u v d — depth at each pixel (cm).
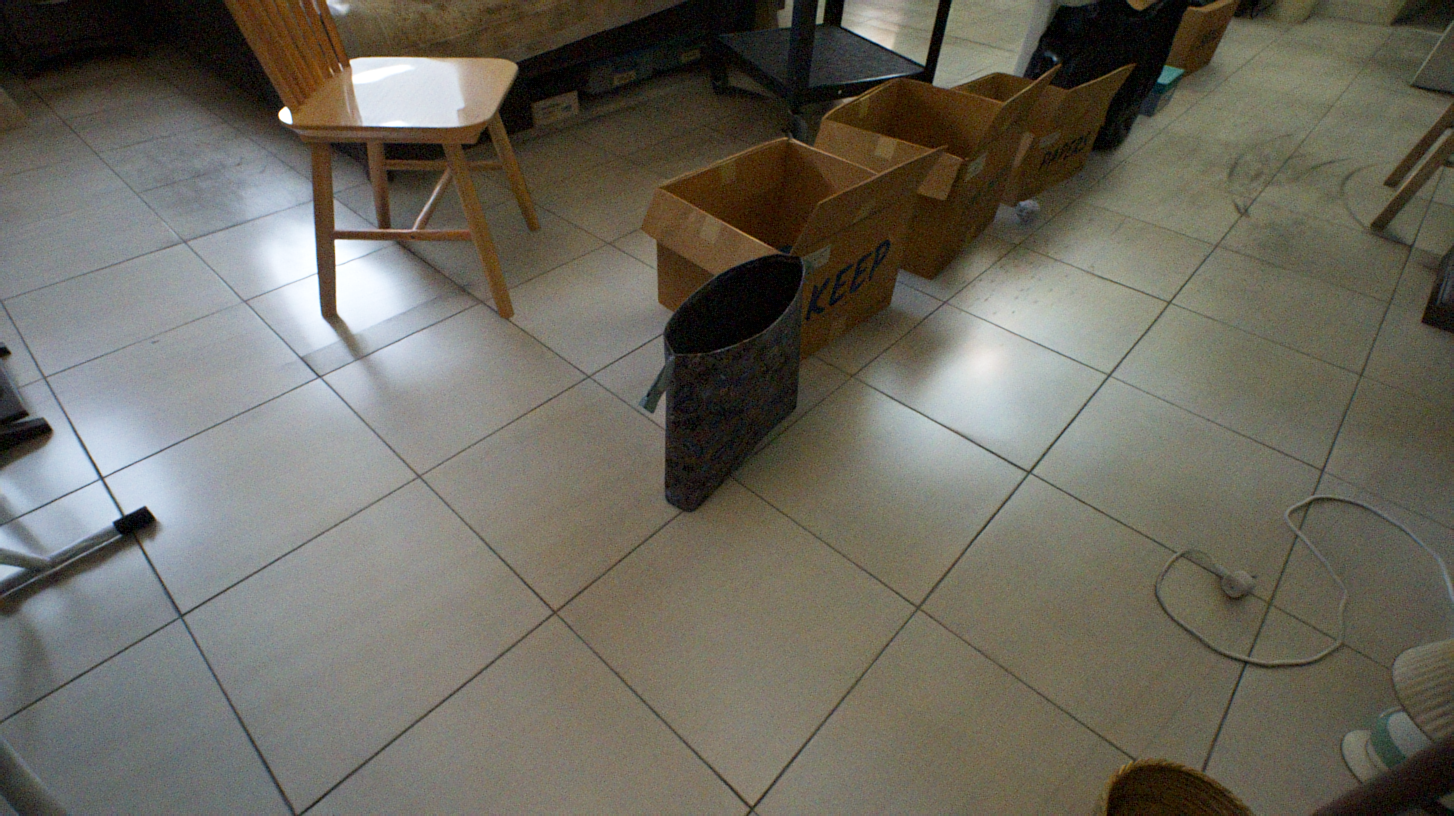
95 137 235.3
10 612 105.9
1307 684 101.2
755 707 97.2
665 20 259.6
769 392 122.6
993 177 179.4
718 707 97.2
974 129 192.5
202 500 122.3
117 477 125.8
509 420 138.5
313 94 145.4
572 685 99.1
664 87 281.5
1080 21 255.6
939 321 166.1
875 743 94.0
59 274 173.8
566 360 152.8
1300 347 160.9
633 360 153.1
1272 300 175.1
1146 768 85.4
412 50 193.4
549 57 232.2
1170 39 219.4
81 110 252.5
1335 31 362.0
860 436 137.0
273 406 140.2
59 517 119.1
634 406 142.1
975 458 133.2
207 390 143.3
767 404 125.3
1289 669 102.8
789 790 89.5
